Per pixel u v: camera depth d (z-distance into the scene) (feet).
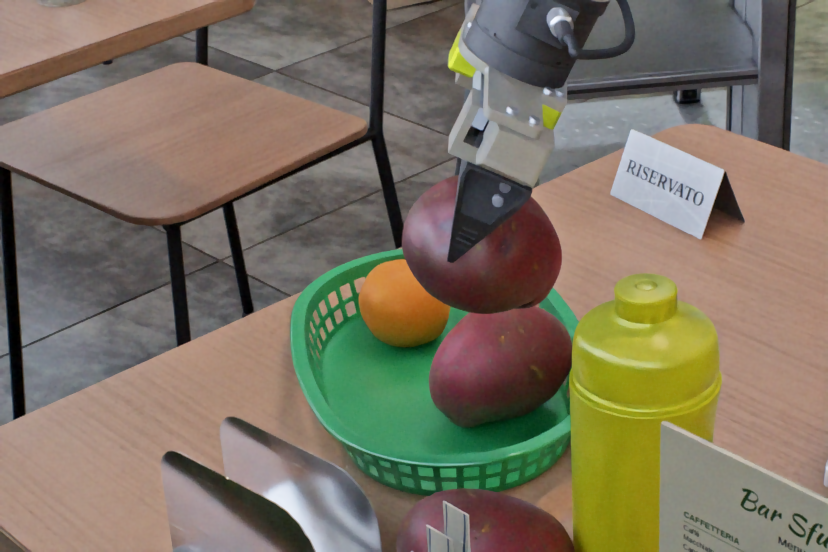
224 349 3.858
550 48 2.792
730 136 4.705
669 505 2.243
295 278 9.426
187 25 5.852
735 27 8.714
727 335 3.792
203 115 7.615
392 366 3.748
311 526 3.106
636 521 2.842
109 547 3.243
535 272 2.994
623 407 2.754
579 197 4.428
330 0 13.335
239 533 3.011
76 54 5.581
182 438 3.554
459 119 2.782
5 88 5.437
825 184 4.416
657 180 4.311
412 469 3.287
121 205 6.861
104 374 8.653
